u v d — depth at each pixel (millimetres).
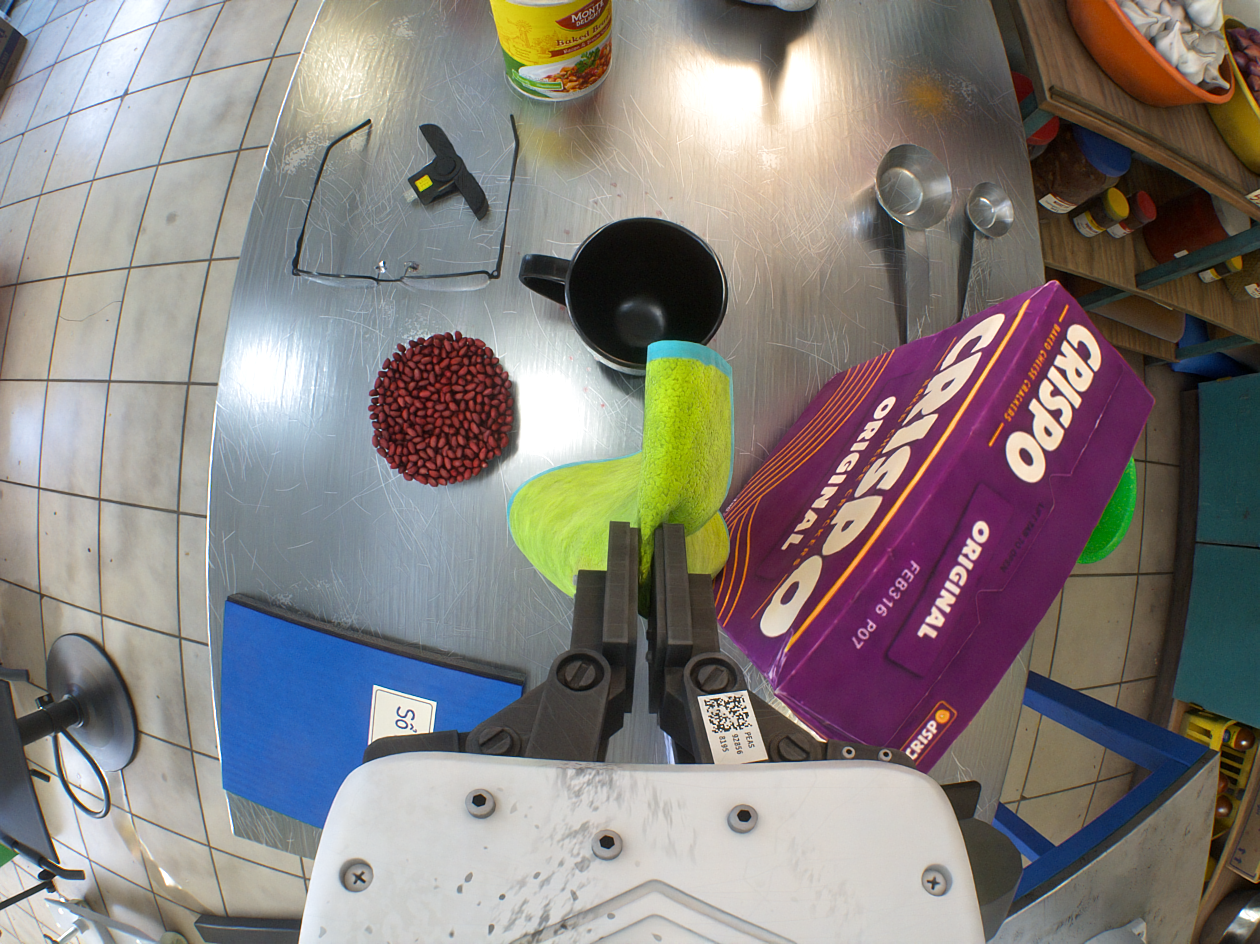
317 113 366
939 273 378
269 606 350
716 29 378
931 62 385
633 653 122
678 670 123
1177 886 354
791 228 375
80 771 1102
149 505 1143
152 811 1112
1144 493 1235
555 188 370
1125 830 360
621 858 71
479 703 344
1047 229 803
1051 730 1205
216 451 356
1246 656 885
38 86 1150
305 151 365
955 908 63
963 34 388
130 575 1135
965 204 381
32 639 1109
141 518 1141
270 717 338
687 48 377
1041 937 347
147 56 1171
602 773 82
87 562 1129
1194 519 1169
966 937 59
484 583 361
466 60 371
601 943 61
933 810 76
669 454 150
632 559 140
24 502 1122
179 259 1163
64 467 1133
